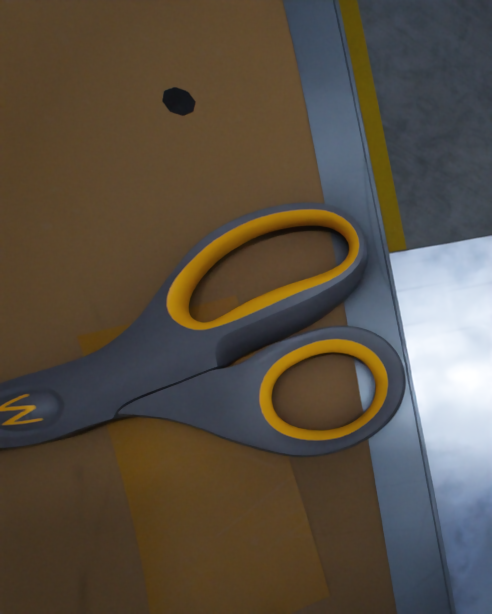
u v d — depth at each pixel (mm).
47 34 166
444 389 314
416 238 1107
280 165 171
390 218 1101
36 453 151
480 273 327
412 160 1128
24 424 137
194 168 167
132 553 150
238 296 164
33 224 158
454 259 326
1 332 153
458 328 320
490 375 319
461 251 327
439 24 1179
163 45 170
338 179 173
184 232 164
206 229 165
